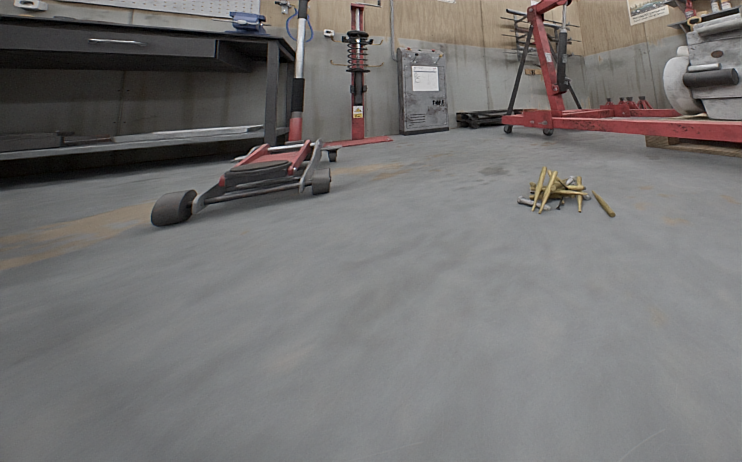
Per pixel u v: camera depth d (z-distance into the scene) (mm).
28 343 264
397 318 270
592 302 278
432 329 255
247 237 470
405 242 423
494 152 1162
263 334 259
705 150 921
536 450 162
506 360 220
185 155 1553
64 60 1147
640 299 278
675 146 1006
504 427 175
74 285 356
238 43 1441
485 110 2824
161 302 313
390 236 446
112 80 1444
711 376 199
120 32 1115
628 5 3384
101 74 1426
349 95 2099
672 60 1193
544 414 181
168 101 1548
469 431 174
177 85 1579
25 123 1275
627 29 3397
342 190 721
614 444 163
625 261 344
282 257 398
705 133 806
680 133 866
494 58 3007
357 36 1878
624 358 216
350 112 2084
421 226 477
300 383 210
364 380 210
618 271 325
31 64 1186
